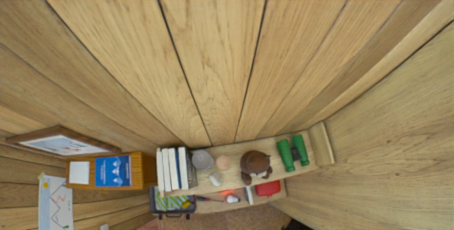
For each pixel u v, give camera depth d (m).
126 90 0.221
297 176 0.924
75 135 0.310
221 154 0.695
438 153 0.161
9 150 0.304
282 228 1.604
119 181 0.532
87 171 0.549
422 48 0.173
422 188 0.189
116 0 0.095
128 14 0.111
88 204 0.685
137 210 1.207
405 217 0.220
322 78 0.275
